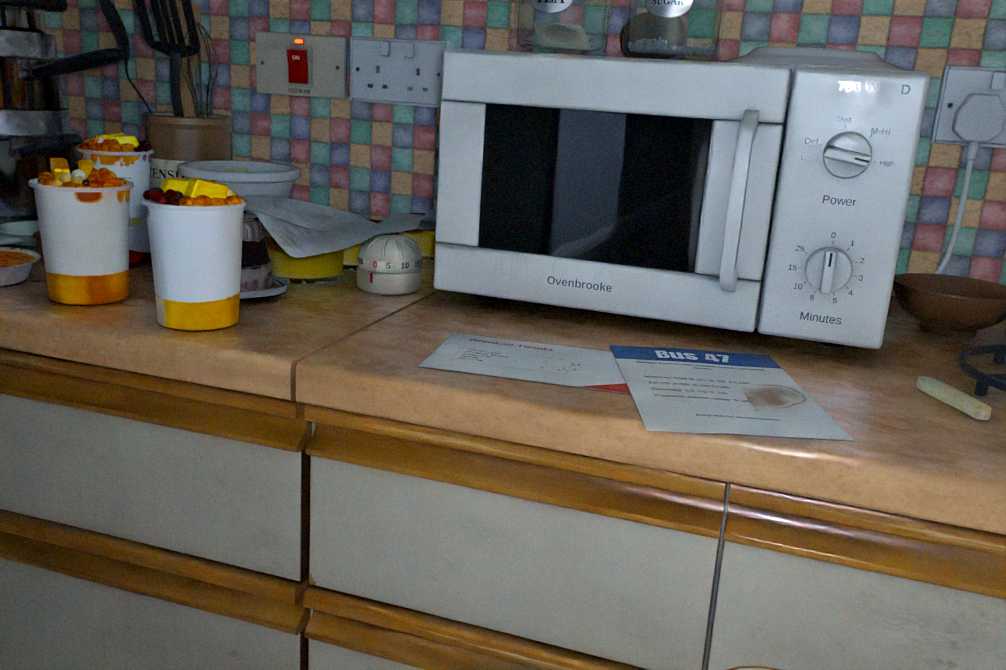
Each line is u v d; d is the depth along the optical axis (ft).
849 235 2.732
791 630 2.296
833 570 2.226
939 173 3.668
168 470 2.822
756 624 2.322
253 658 2.888
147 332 2.697
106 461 2.894
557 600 2.491
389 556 2.634
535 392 2.390
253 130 4.610
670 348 2.836
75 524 2.999
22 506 3.056
